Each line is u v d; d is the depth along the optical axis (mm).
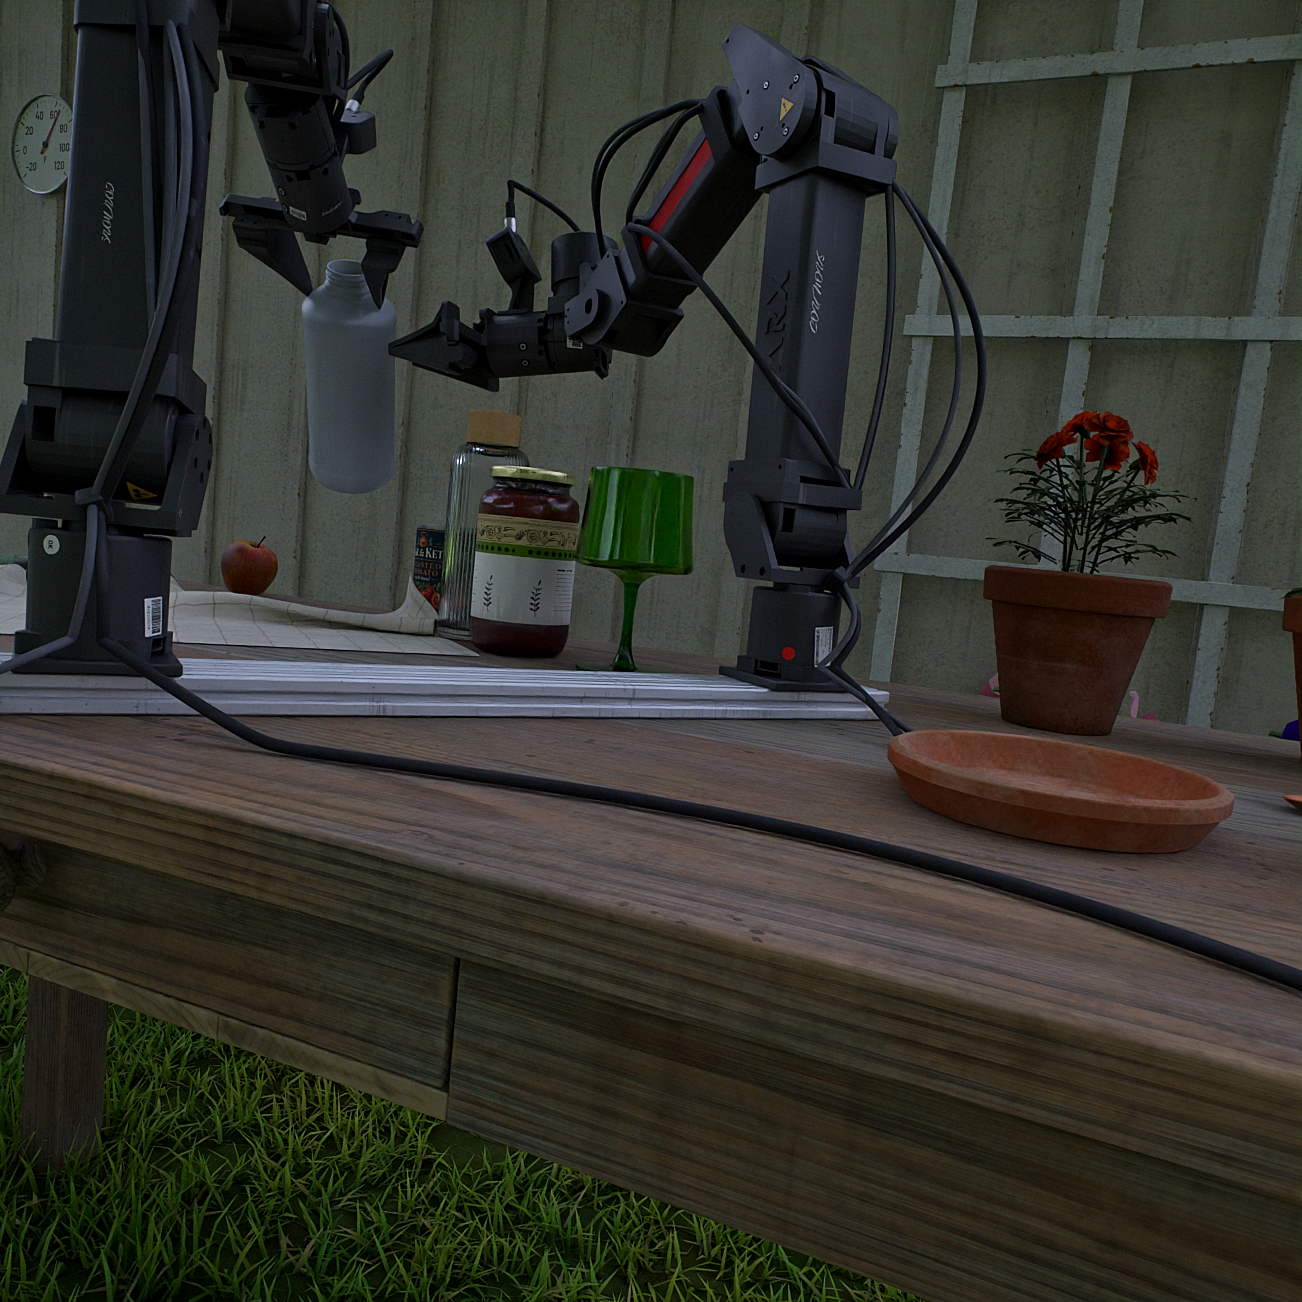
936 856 380
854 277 714
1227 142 1554
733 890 339
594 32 1933
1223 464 1562
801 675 695
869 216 1759
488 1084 414
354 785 421
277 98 811
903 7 1720
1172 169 1583
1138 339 1613
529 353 966
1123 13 1558
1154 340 1604
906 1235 352
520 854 353
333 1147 1431
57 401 499
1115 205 1615
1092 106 1604
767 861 374
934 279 1681
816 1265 1288
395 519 2144
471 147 2047
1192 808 431
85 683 495
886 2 1730
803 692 703
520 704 605
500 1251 1260
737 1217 376
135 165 508
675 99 1880
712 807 418
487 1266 1233
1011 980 287
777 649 703
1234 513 1536
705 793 468
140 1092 1517
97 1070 1347
